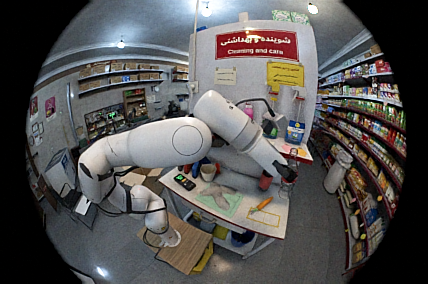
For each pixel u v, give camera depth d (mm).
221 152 835
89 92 1548
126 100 2843
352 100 980
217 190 657
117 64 1855
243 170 796
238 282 499
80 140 837
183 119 158
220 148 826
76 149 1404
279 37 340
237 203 570
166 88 4199
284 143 499
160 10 824
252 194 628
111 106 2411
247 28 391
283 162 214
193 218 1079
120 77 2147
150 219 341
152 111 3963
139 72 2874
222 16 1310
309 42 263
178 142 151
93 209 899
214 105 200
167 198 1543
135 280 306
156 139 147
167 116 4331
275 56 411
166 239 410
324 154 2332
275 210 503
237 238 861
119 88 2463
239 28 411
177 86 4682
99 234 602
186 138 152
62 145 979
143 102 3330
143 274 429
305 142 504
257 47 431
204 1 794
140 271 450
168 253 400
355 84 845
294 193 1568
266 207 531
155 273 498
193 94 762
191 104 806
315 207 1187
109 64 1759
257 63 478
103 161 166
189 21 1453
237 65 535
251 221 462
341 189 1146
